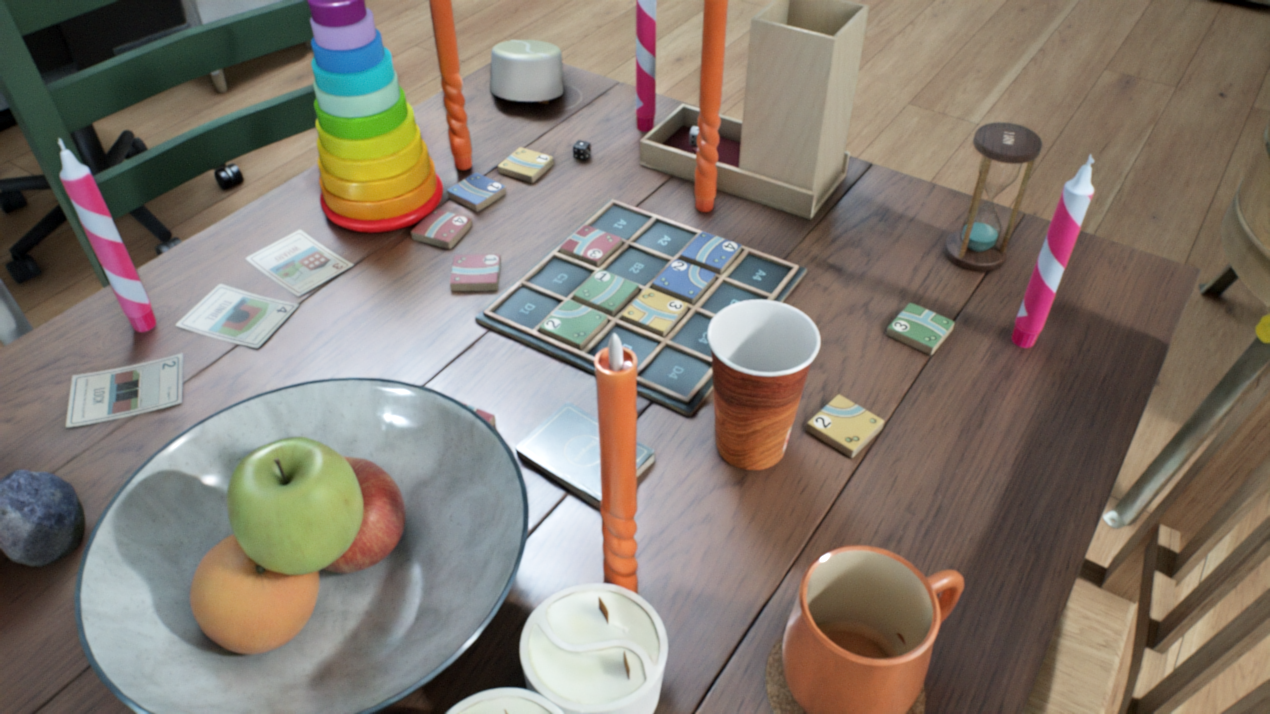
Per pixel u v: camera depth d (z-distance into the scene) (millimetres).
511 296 886
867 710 545
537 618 587
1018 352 839
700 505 717
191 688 563
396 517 639
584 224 961
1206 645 703
